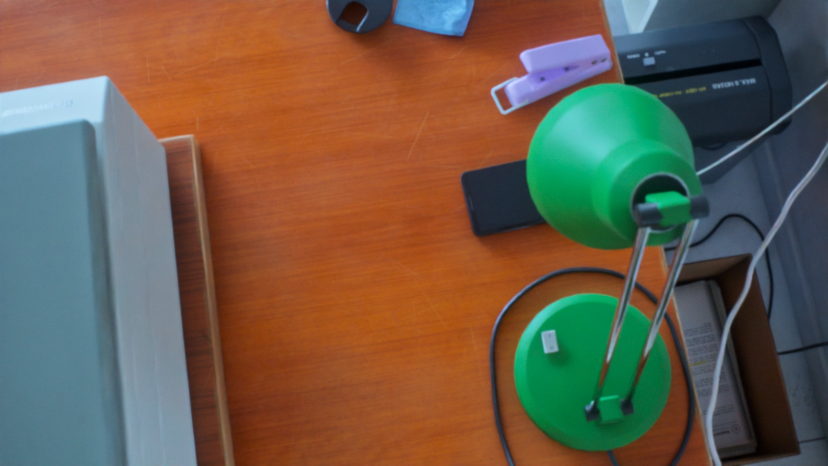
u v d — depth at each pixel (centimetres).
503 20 106.0
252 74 104.8
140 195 85.7
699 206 59.6
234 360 96.6
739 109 143.0
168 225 94.8
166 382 84.1
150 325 81.8
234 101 104.0
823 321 161.8
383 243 99.5
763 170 174.9
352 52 105.3
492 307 97.6
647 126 67.7
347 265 99.0
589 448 91.8
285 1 107.1
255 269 99.0
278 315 97.7
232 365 96.4
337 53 105.3
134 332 76.4
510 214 99.1
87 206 72.1
